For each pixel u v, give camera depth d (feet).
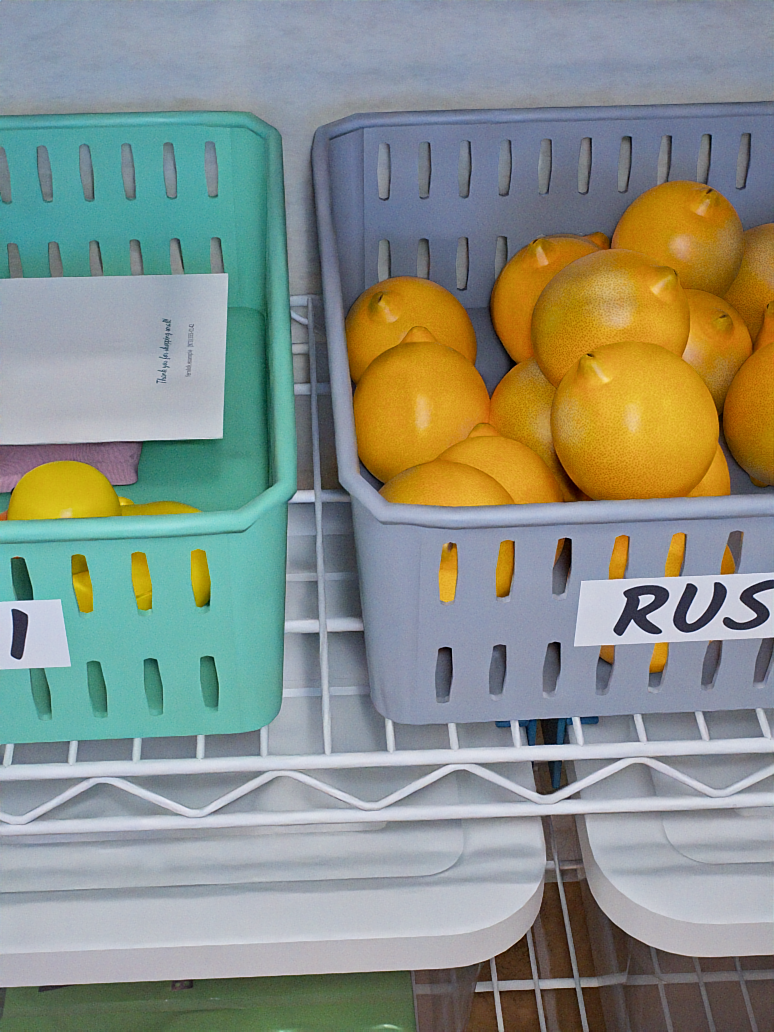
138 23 2.832
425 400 2.399
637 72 2.931
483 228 2.895
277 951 2.414
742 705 2.187
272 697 2.145
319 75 2.903
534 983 3.306
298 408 3.303
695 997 3.835
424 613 2.039
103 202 2.850
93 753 2.707
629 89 2.949
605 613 2.046
